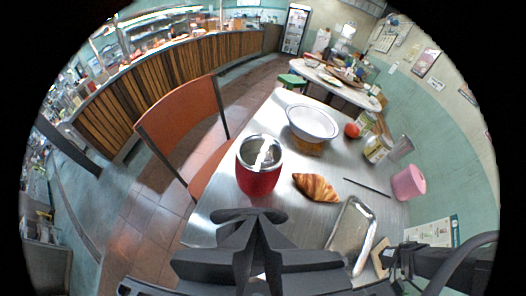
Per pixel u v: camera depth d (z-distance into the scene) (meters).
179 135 0.452
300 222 0.297
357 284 0.261
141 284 0.054
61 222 0.671
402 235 0.318
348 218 0.311
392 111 0.986
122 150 0.880
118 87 0.476
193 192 0.604
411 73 0.459
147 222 0.946
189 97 0.381
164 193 1.039
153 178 1.070
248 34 1.330
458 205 0.252
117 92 0.496
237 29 1.098
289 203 0.308
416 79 0.427
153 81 0.773
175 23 0.952
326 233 0.295
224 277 0.051
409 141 0.334
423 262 0.120
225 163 0.323
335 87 0.586
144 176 1.066
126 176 1.044
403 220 0.337
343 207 0.302
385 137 0.297
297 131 0.352
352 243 0.292
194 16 1.142
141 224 0.933
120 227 0.889
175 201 1.030
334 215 0.310
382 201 0.345
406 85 0.622
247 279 0.089
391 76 0.852
